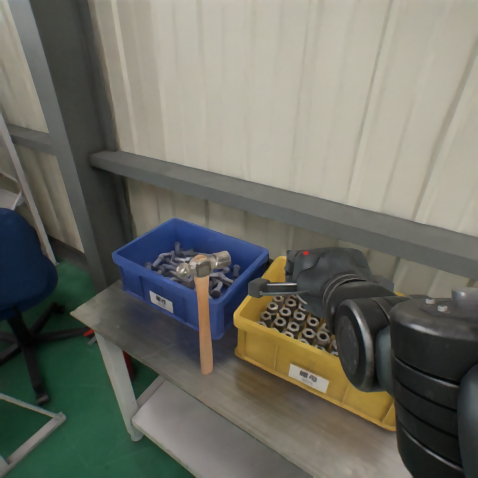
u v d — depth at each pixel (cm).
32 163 229.8
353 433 65.3
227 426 121.7
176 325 90.1
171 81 129.8
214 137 130.8
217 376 76.3
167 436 118.3
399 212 103.6
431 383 14.9
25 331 159.4
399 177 98.8
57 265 241.4
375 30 85.4
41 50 121.8
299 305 89.4
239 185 124.8
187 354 81.6
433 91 84.6
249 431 65.4
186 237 115.5
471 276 84.9
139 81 139.1
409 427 16.3
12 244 114.5
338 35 90.6
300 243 131.2
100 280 187.7
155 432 119.4
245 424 66.6
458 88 81.4
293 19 95.0
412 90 86.9
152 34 122.7
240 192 118.8
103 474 124.4
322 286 34.4
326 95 99.6
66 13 130.7
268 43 102.1
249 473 108.4
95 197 169.2
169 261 112.6
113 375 108.9
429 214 98.9
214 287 103.1
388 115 92.8
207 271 59.6
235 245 103.5
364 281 31.1
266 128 116.2
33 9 115.0
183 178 130.7
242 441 117.1
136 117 150.3
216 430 120.4
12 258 116.8
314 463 60.5
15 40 174.5
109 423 140.9
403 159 95.9
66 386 155.8
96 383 157.4
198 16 109.7
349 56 91.4
